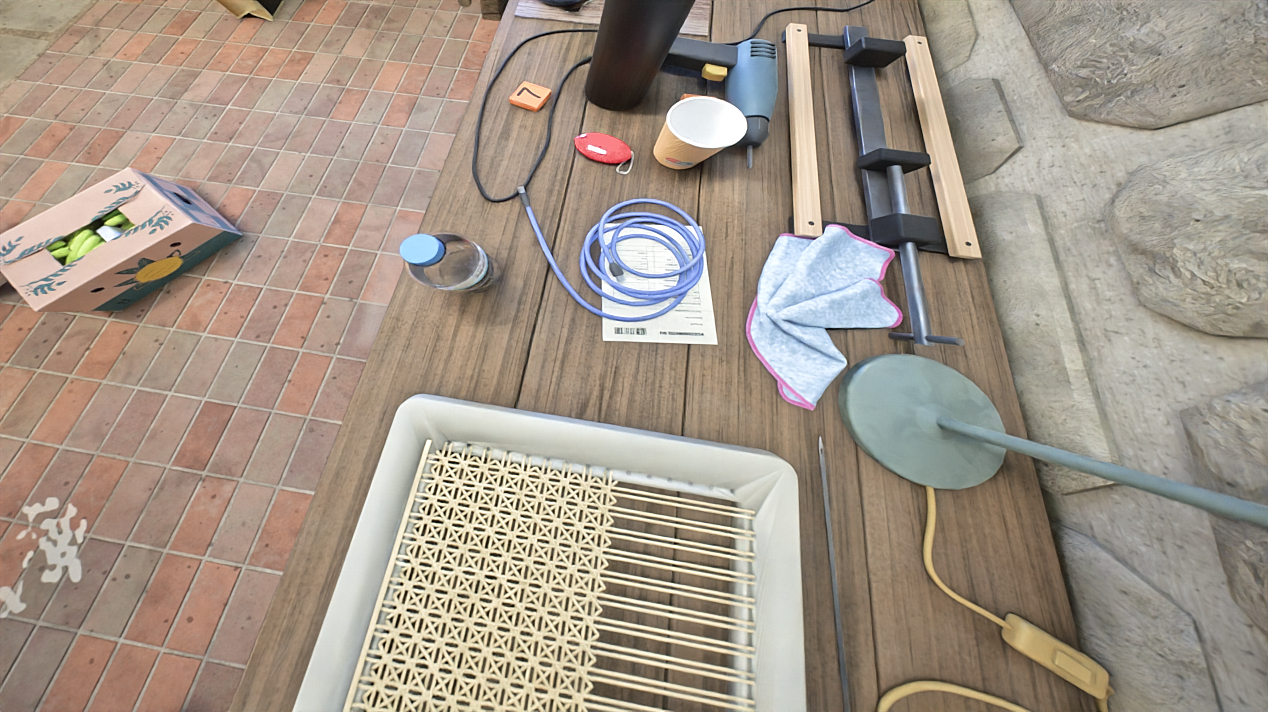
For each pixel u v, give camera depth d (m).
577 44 0.587
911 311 0.384
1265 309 0.275
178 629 0.932
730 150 0.508
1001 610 0.320
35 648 0.918
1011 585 0.326
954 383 0.376
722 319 0.417
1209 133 0.329
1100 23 0.409
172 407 1.132
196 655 0.916
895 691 0.297
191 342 1.208
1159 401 0.322
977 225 0.477
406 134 1.538
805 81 0.532
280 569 0.980
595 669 0.289
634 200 0.470
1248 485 0.267
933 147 0.489
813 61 0.573
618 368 0.397
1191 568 0.290
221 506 1.034
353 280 1.291
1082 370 0.365
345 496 0.351
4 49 1.725
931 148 0.492
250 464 1.076
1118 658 0.304
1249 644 0.262
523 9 0.614
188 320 1.236
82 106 1.592
